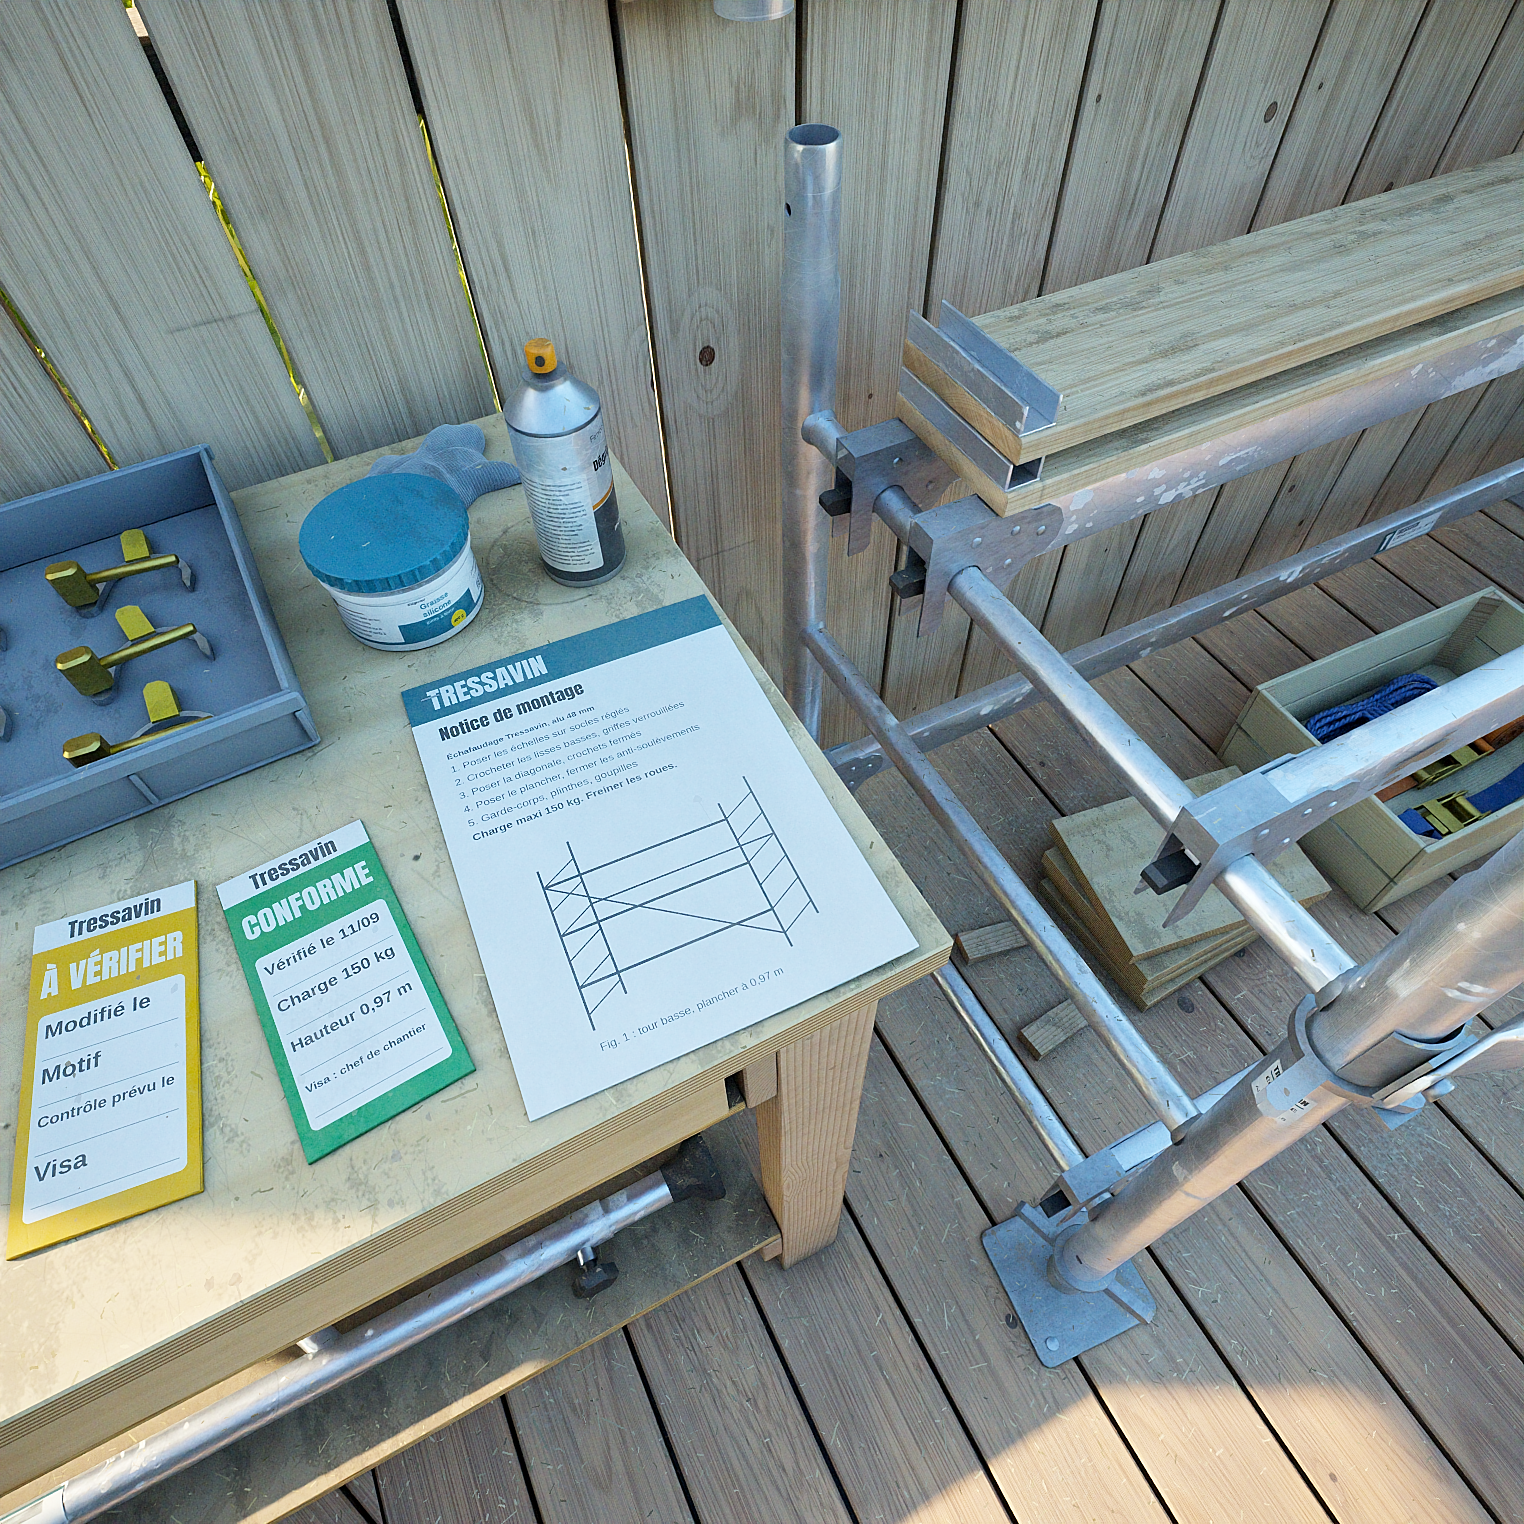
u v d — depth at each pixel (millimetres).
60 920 534
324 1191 450
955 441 731
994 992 1349
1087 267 1041
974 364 679
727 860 549
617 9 677
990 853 900
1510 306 842
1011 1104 1257
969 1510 1012
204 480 725
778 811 568
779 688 1324
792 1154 772
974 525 712
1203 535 1558
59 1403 410
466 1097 475
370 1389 915
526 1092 474
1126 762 639
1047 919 861
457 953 520
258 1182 453
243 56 602
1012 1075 1042
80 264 638
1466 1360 1081
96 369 685
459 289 760
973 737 1614
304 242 689
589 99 707
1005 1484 1024
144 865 557
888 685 1444
